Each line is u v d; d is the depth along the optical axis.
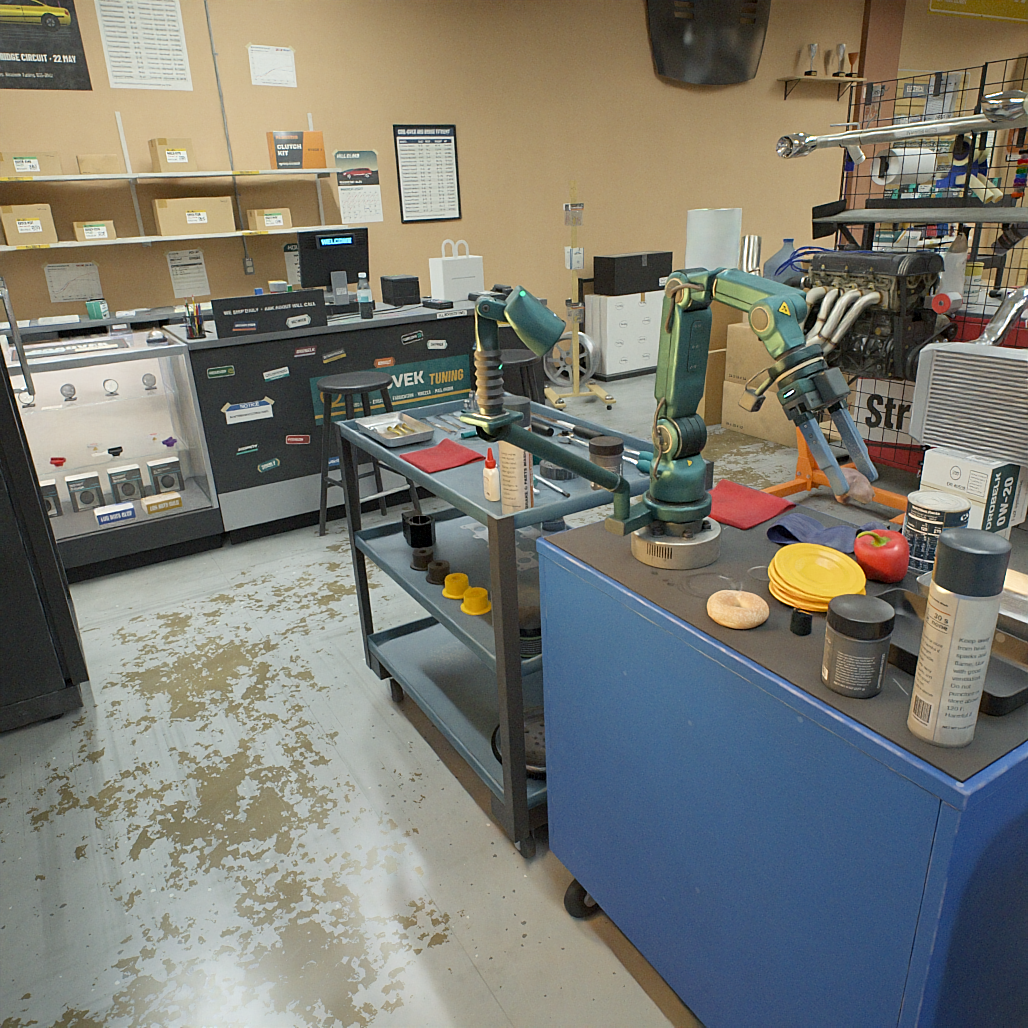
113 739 2.394
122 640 2.946
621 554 1.366
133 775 2.237
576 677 1.447
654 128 6.529
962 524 1.205
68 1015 1.574
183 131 4.816
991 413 2.362
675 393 1.231
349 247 3.856
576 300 5.623
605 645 1.337
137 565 3.538
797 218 7.660
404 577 2.063
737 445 4.813
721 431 5.101
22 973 1.666
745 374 4.909
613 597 1.280
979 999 1.031
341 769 2.221
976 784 0.821
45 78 4.400
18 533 2.267
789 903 1.085
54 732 2.439
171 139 4.539
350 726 2.402
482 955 1.658
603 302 6.428
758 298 1.066
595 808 1.499
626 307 6.506
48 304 4.721
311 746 2.321
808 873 1.039
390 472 3.988
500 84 5.748
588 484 1.758
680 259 7.071
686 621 1.149
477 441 2.104
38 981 1.647
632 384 6.437
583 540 1.428
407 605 3.102
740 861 1.157
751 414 4.943
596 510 3.936
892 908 0.930
